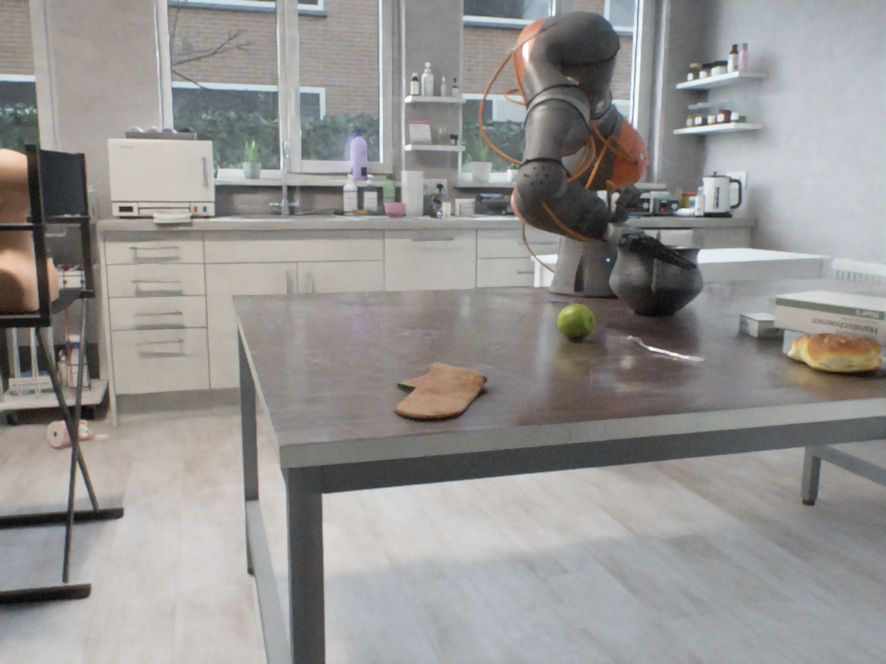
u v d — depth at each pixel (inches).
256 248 141.20
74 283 137.91
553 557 92.29
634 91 184.25
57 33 146.10
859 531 100.00
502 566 89.99
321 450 35.91
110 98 150.41
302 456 35.72
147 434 136.59
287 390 44.87
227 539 96.30
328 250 144.76
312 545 37.02
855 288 93.80
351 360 52.75
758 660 72.41
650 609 81.04
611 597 83.36
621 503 108.29
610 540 96.87
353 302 79.18
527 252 155.44
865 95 138.20
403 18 161.37
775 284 97.14
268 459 124.59
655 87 183.27
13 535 96.92
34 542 95.07
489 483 115.22
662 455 41.53
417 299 81.66
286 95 162.90
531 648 74.01
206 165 142.98
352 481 37.01
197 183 143.10
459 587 85.19
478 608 80.97
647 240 62.91
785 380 48.17
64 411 86.09
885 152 134.70
